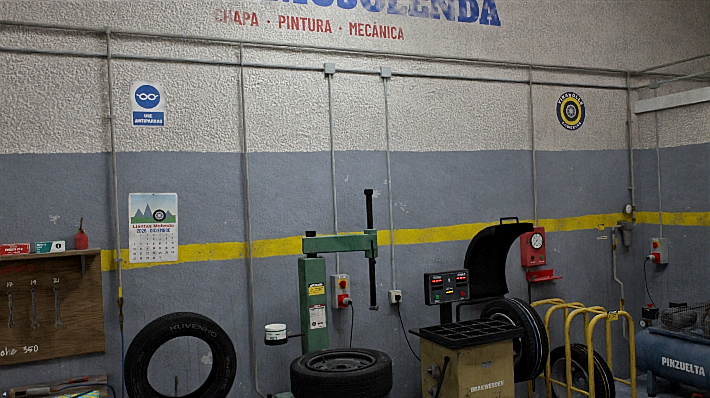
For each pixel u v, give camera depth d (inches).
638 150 220.50
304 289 144.59
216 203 150.84
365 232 147.90
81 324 135.97
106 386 127.77
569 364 170.38
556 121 202.55
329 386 120.63
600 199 211.45
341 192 166.40
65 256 134.67
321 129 163.91
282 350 158.19
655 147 214.38
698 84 236.41
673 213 208.89
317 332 145.06
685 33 233.22
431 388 155.77
